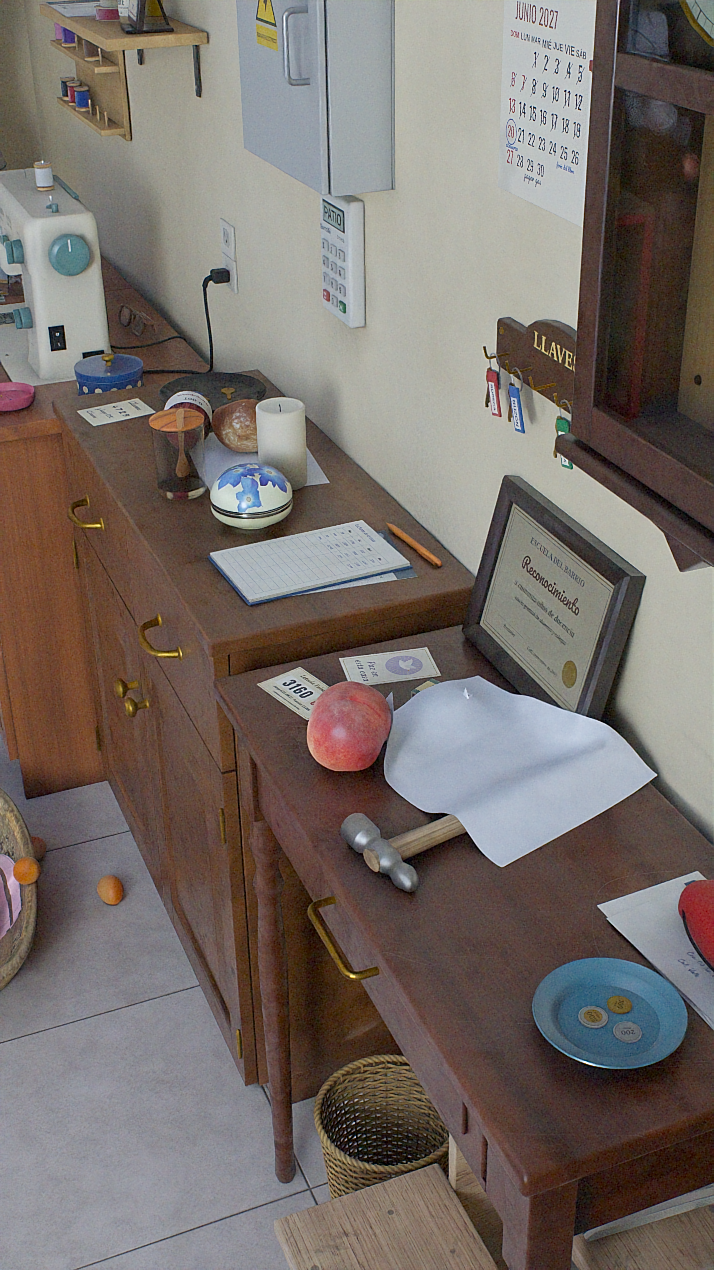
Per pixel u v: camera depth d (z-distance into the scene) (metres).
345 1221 1.686
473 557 1.837
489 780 1.485
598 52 1.142
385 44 1.742
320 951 2.013
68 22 2.556
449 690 1.611
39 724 2.761
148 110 2.845
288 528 1.962
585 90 1.374
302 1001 2.043
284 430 2.017
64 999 2.357
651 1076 1.145
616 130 1.152
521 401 1.629
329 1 1.694
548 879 1.354
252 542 1.927
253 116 1.978
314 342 2.225
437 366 1.821
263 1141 2.103
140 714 2.261
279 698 1.630
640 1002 1.208
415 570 1.851
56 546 2.608
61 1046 2.269
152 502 2.040
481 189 1.616
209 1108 2.157
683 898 1.275
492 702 1.612
